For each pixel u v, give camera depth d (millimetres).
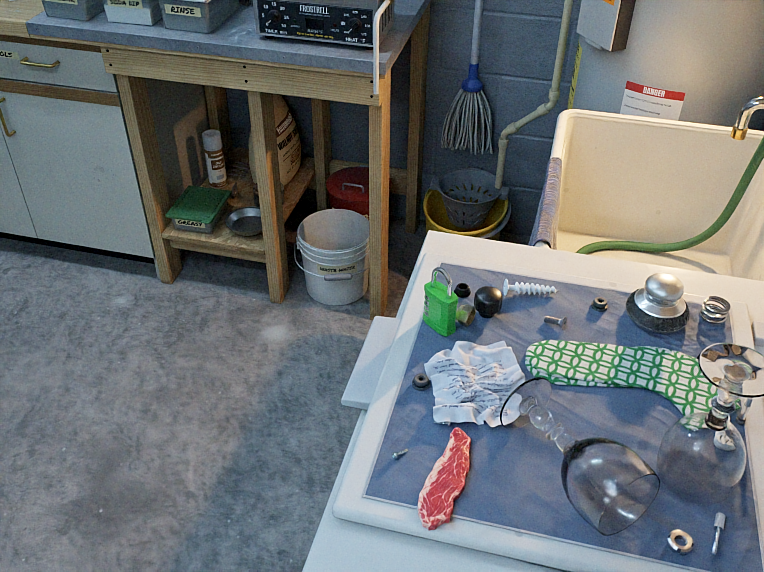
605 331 1107
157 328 2493
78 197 2522
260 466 2076
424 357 1064
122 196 2471
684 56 1791
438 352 1072
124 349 2418
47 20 2114
